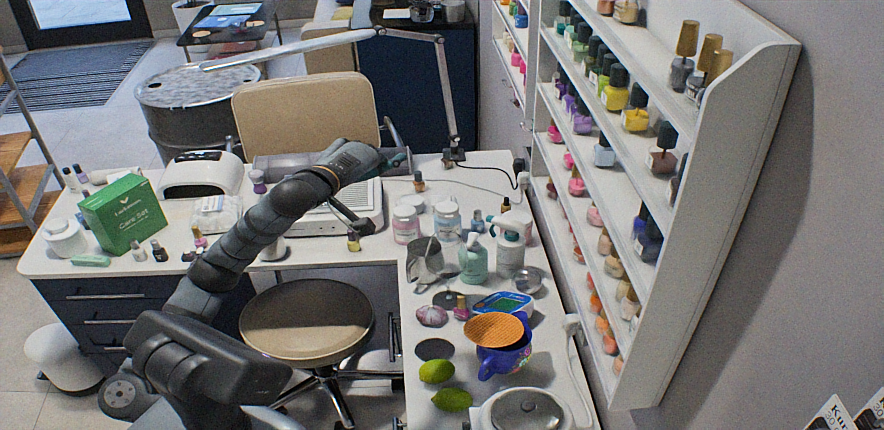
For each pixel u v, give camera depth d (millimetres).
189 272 1054
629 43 761
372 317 1820
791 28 506
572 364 1313
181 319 809
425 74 2784
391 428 1981
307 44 1533
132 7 4776
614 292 914
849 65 438
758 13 554
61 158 3448
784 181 550
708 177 587
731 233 644
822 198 493
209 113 2470
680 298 716
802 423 525
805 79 498
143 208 1657
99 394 955
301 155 1906
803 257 527
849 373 460
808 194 513
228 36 3797
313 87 2336
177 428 864
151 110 2478
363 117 2416
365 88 2364
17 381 2136
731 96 524
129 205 1614
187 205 1829
